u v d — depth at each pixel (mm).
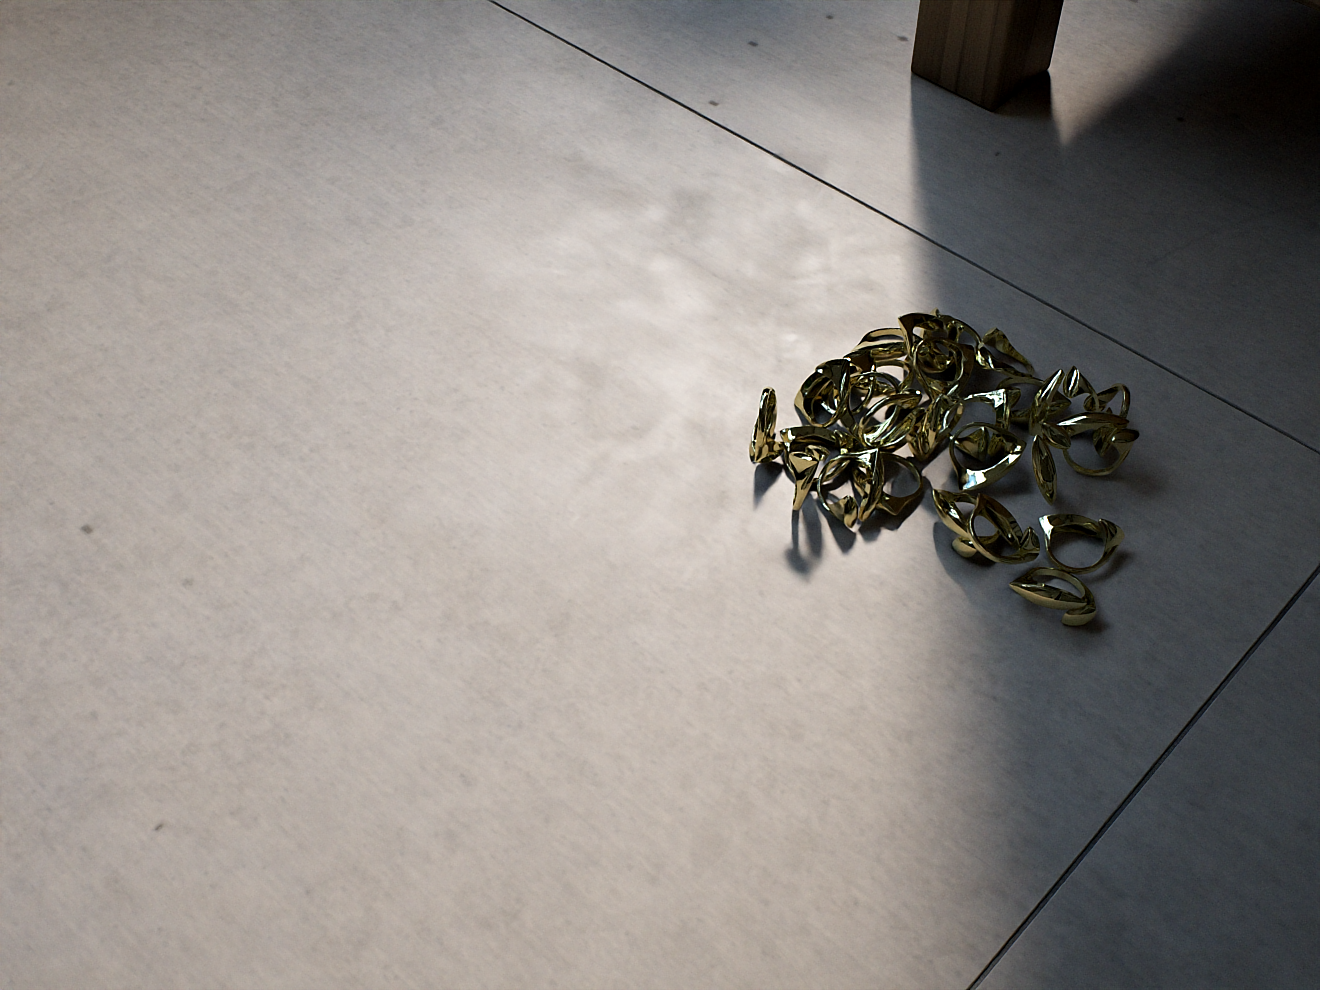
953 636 530
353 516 561
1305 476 574
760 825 485
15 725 506
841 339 617
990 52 687
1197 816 488
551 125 700
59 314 624
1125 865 478
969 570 547
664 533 557
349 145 690
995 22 677
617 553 551
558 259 645
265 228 656
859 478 565
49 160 683
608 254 647
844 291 634
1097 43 740
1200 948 461
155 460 577
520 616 534
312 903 469
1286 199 671
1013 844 482
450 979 454
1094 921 466
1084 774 497
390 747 502
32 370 605
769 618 534
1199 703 514
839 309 628
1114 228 659
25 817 486
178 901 469
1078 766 499
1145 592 541
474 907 468
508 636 529
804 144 692
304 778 495
